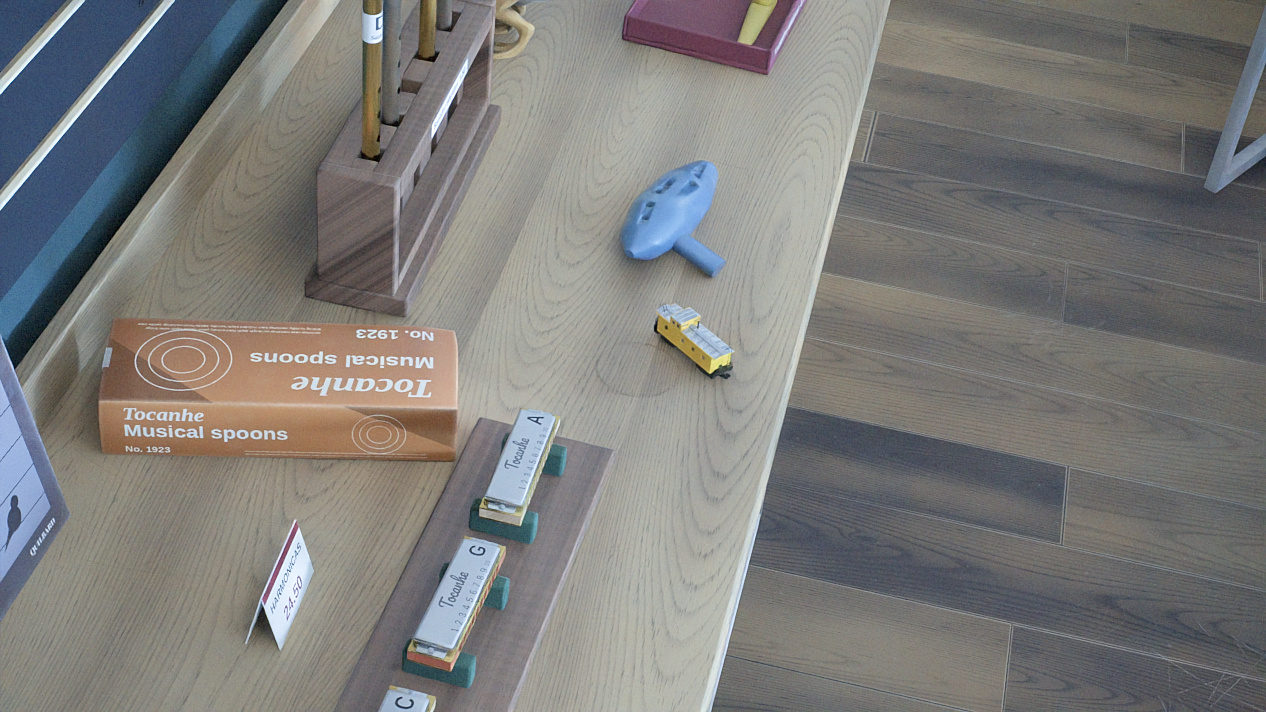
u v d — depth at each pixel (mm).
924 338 2918
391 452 1364
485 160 1657
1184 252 3148
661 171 1669
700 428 1427
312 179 1613
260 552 1293
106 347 1432
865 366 2855
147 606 1249
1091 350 2934
